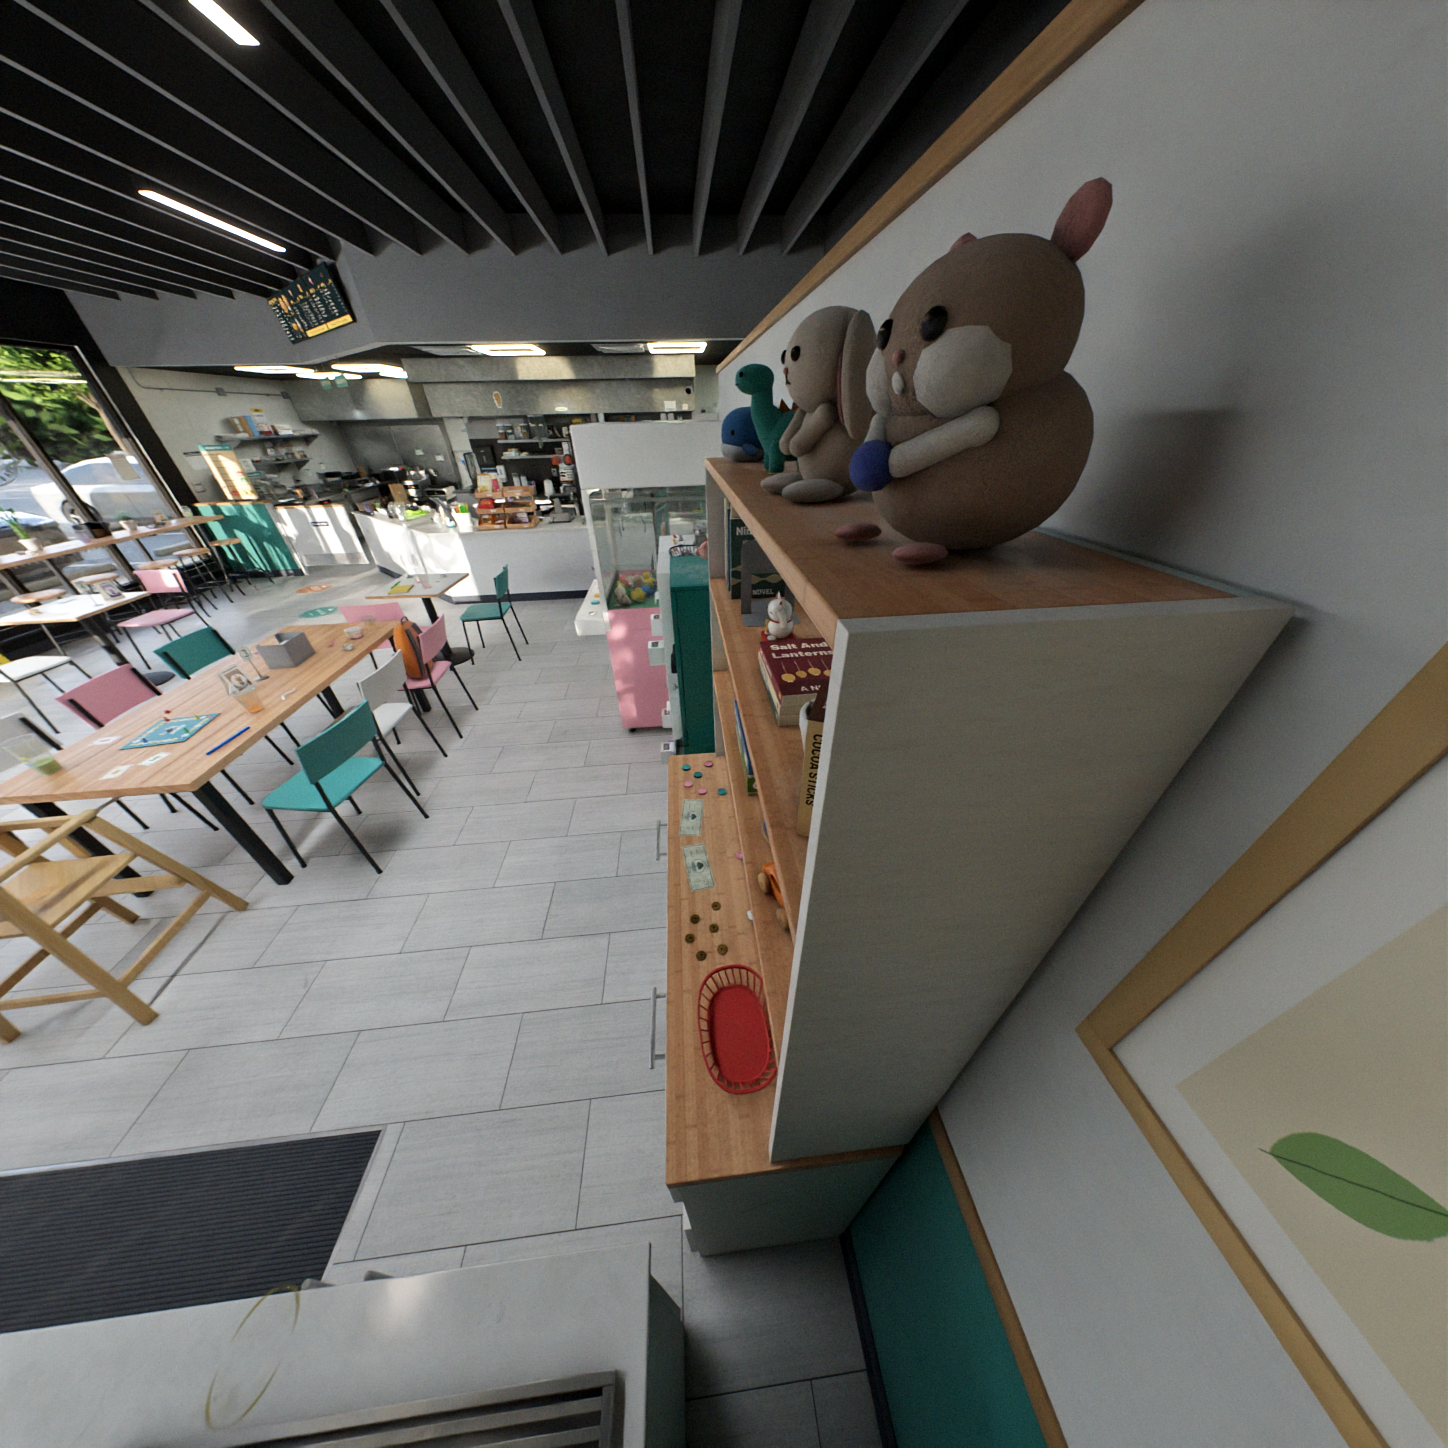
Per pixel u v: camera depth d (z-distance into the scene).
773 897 0.775
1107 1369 0.407
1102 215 0.217
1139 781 0.302
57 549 4.693
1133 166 0.313
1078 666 0.244
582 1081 1.599
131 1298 1.220
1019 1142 0.505
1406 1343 0.223
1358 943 0.230
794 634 0.955
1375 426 0.213
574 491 7.538
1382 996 0.223
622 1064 1.639
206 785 1.952
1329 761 0.237
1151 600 0.248
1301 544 0.242
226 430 6.928
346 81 1.962
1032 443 0.258
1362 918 0.228
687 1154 0.773
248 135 2.386
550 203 3.801
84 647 4.867
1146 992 0.338
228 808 2.037
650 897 2.205
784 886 0.448
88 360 5.334
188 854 2.483
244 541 6.680
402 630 2.961
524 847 2.477
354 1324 0.634
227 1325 0.635
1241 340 0.261
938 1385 0.752
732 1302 1.195
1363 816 0.222
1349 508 0.224
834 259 0.821
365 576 6.906
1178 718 0.273
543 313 4.341
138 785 1.843
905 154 2.789
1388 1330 0.229
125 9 1.859
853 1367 1.110
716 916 1.138
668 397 6.333
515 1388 0.576
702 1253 1.232
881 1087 0.601
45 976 1.943
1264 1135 0.275
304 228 3.784
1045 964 0.447
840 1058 0.529
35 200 3.059
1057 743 0.275
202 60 2.167
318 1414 0.577
